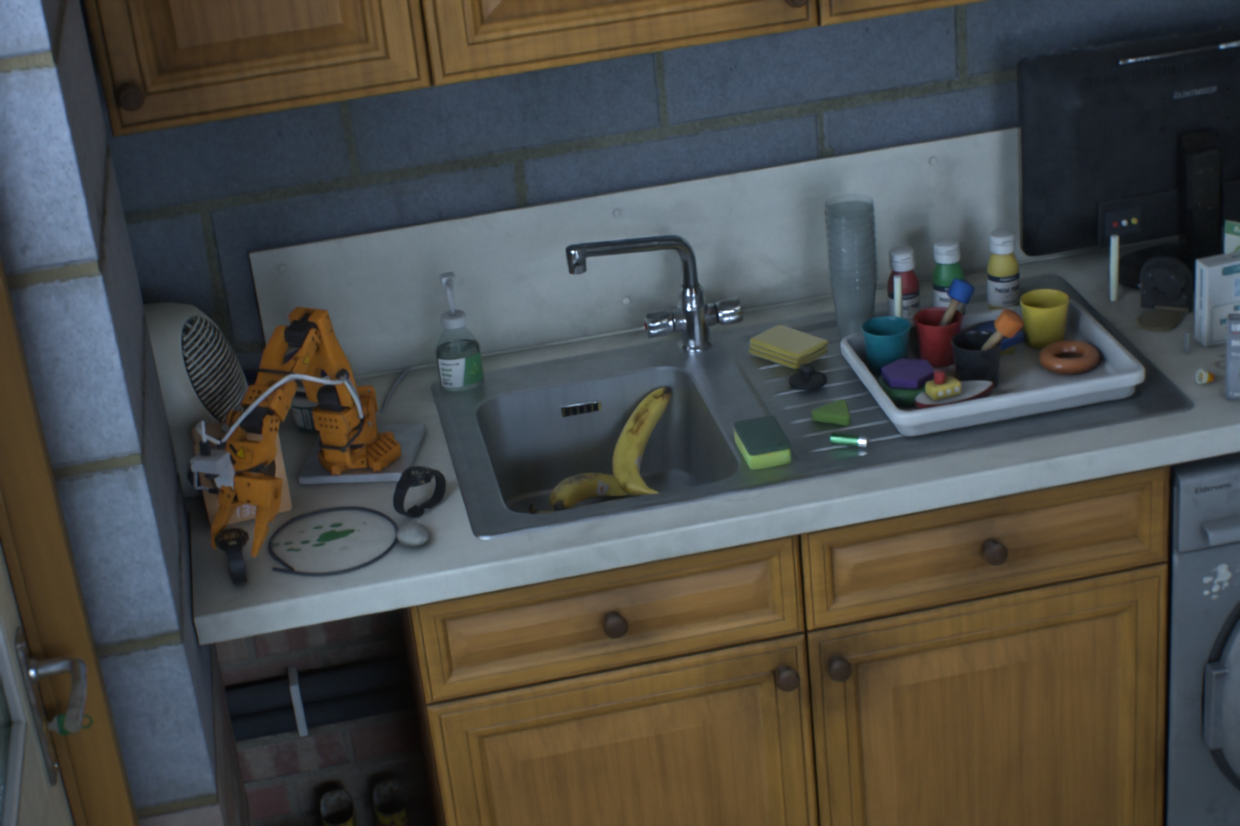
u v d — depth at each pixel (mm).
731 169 3112
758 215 3138
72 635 2313
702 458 2996
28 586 2279
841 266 3198
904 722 2842
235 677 3311
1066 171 3058
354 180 3012
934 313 2978
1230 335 2742
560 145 3048
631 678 2732
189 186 2971
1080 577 2801
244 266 3035
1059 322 2952
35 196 2140
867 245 3191
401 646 3344
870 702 2825
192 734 2434
